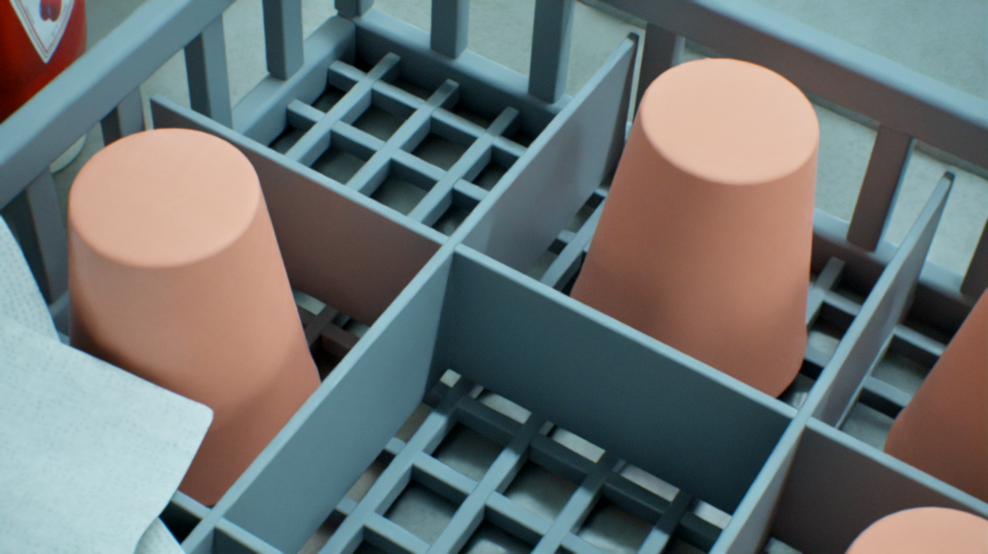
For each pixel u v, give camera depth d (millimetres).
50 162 516
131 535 417
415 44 651
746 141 492
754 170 485
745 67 514
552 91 627
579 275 570
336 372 478
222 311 470
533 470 550
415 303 503
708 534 521
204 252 455
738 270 505
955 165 653
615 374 508
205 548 445
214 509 446
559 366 522
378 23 658
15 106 574
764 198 488
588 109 566
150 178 471
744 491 512
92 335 479
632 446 529
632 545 533
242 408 497
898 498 474
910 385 580
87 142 638
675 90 505
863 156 654
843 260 599
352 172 634
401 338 506
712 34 563
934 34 2108
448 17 631
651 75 594
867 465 472
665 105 501
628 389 510
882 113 545
